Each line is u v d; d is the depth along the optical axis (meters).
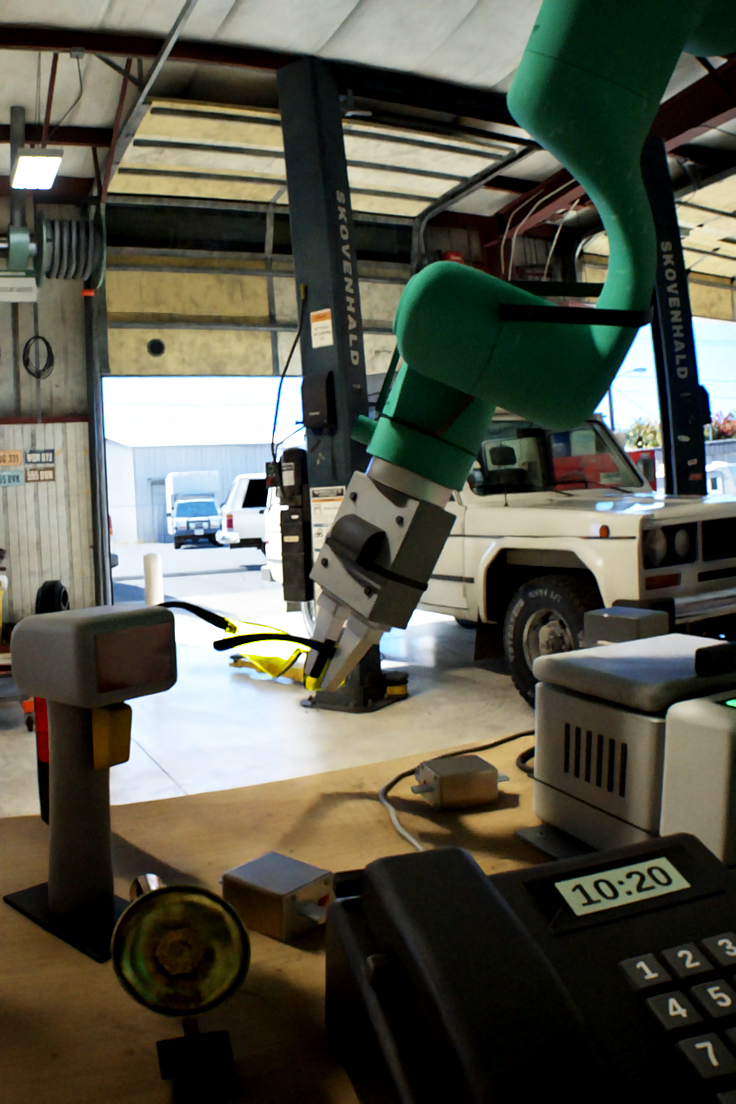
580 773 0.495
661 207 5.567
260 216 8.829
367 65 6.495
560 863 0.331
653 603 3.364
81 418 8.172
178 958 0.317
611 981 0.260
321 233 4.685
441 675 5.306
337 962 0.309
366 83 4.910
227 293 8.559
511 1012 0.215
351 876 0.324
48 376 8.230
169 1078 0.286
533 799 0.552
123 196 8.099
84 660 0.401
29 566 7.982
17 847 0.575
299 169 4.773
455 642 6.484
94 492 7.210
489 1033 0.209
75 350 8.317
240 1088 0.293
